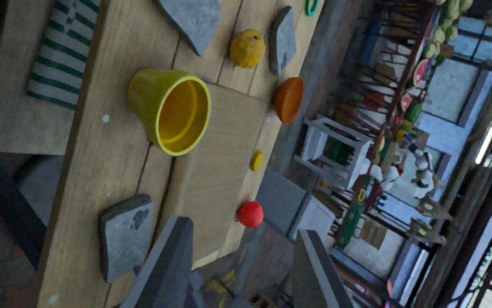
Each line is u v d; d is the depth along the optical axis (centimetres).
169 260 7.8
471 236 417.4
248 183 85.0
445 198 665.8
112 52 37.2
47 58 76.0
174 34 44.2
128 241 48.0
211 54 52.6
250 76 65.8
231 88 61.4
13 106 75.3
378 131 337.5
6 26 68.5
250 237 319.6
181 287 8.8
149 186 51.3
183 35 43.8
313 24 83.6
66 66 81.9
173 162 54.4
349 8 323.7
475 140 603.6
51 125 84.6
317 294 7.8
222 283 270.2
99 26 35.7
